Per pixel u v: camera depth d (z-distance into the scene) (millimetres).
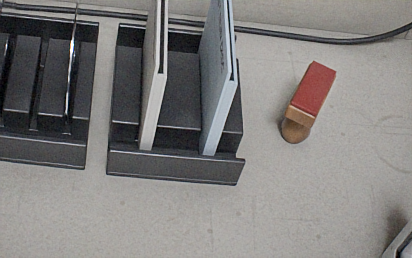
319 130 695
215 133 599
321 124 701
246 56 751
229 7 613
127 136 636
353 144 688
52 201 600
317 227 617
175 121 631
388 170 671
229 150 650
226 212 617
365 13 775
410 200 649
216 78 593
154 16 604
